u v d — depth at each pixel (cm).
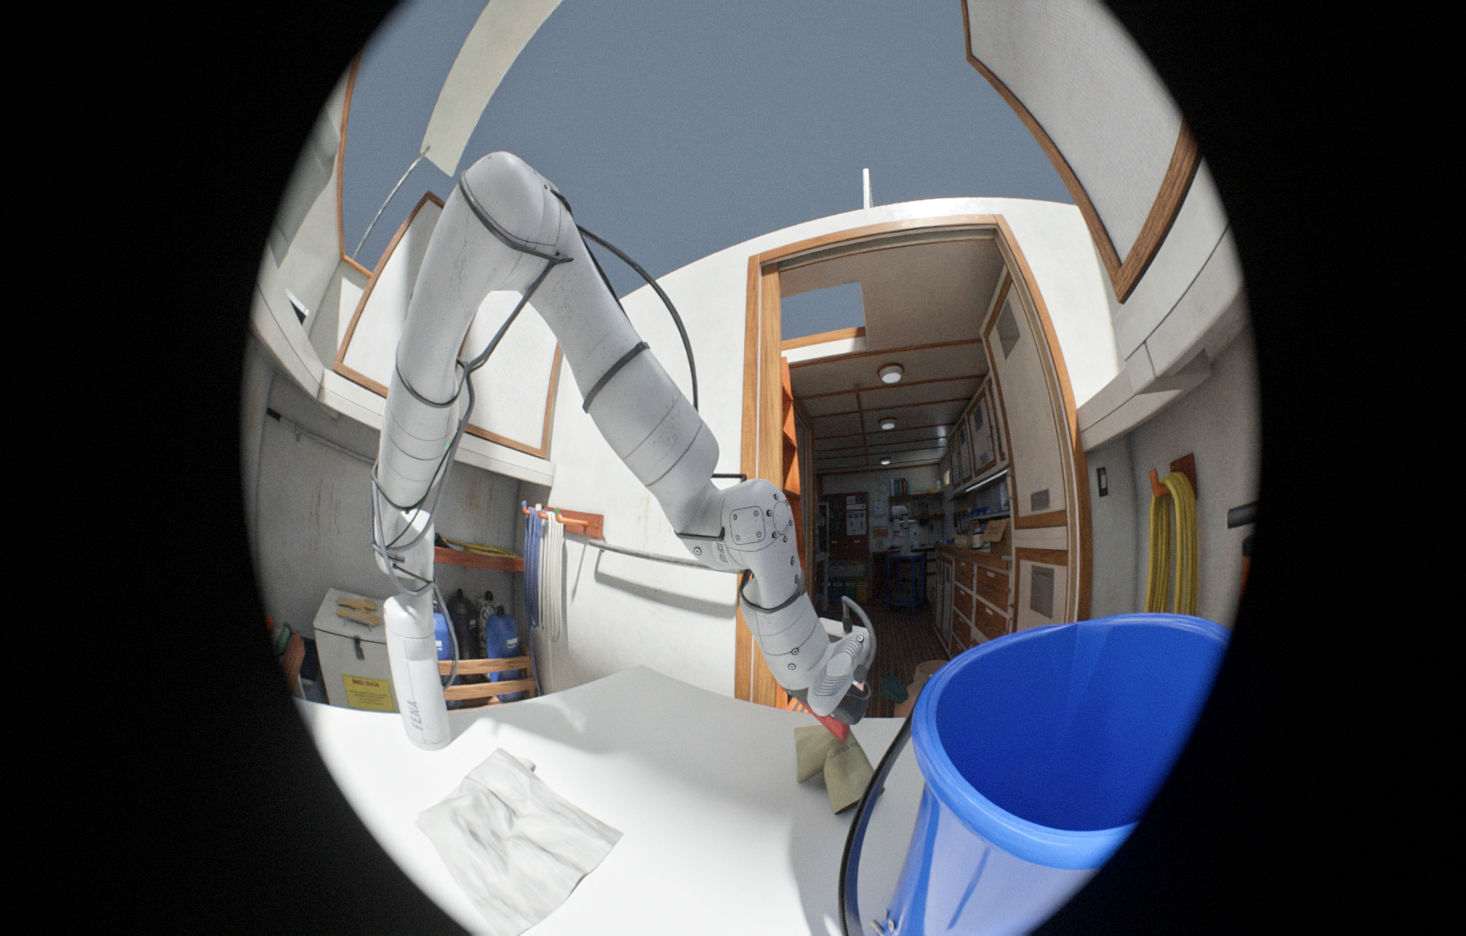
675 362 112.2
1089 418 41.4
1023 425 87.2
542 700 38.2
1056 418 54.9
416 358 12.0
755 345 96.4
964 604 156.9
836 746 29.3
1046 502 68.6
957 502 335.2
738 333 102.3
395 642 12.8
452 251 10.5
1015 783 9.6
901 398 228.1
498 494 138.6
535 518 114.9
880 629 292.3
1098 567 35.7
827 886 10.5
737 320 104.0
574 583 110.5
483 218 10.5
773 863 14.7
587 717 38.8
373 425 45.7
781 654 25.3
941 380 191.4
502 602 127.1
